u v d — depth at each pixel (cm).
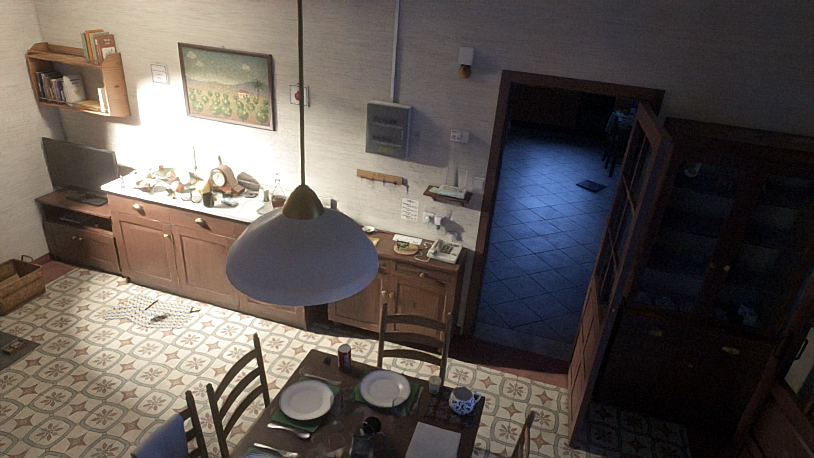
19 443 297.3
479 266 384.7
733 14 277.4
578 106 960.1
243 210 382.9
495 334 421.5
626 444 330.4
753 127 296.2
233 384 350.6
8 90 403.6
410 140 361.8
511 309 455.0
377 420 231.1
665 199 293.4
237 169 416.1
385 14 331.7
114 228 419.8
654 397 344.1
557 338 423.0
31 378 341.7
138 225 411.3
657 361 331.9
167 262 418.5
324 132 379.3
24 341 368.6
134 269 433.7
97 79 421.1
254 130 396.4
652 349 329.4
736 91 291.4
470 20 318.0
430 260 361.8
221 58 378.8
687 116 303.9
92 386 339.5
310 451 218.3
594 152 899.4
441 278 360.5
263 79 375.6
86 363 357.6
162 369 358.1
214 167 422.2
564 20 302.6
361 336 406.2
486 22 315.7
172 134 421.2
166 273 423.5
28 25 408.5
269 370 365.1
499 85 328.6
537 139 945.1
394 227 394.5
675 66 295.3
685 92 299.2
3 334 376.6
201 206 383.5
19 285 400.4
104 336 383.5
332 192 398.3
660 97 302.8
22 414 315.5
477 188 360.5
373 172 379.3
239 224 379.0
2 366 348.6
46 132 440.6
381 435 228.6
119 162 450.6
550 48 311.0
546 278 506.8
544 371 386.1
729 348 312.2
